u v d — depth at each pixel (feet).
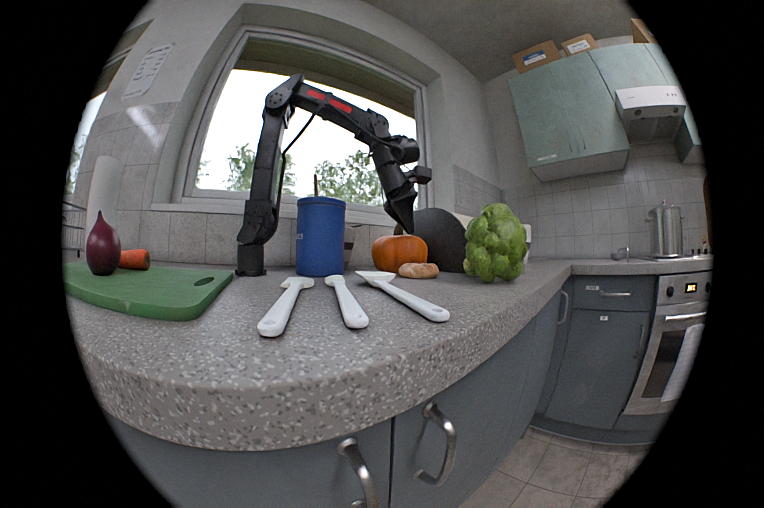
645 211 1.544
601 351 1.421
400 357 0.321
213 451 0.175
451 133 3.737
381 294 0.856
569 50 1.892
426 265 1.395
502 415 0.982
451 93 3.913
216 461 0.166
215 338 0.275
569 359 1.856
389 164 1.471
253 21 1.766
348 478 0.358
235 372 0.201
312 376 0.243
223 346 0.258
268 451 0.260
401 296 0.688
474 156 4.189
